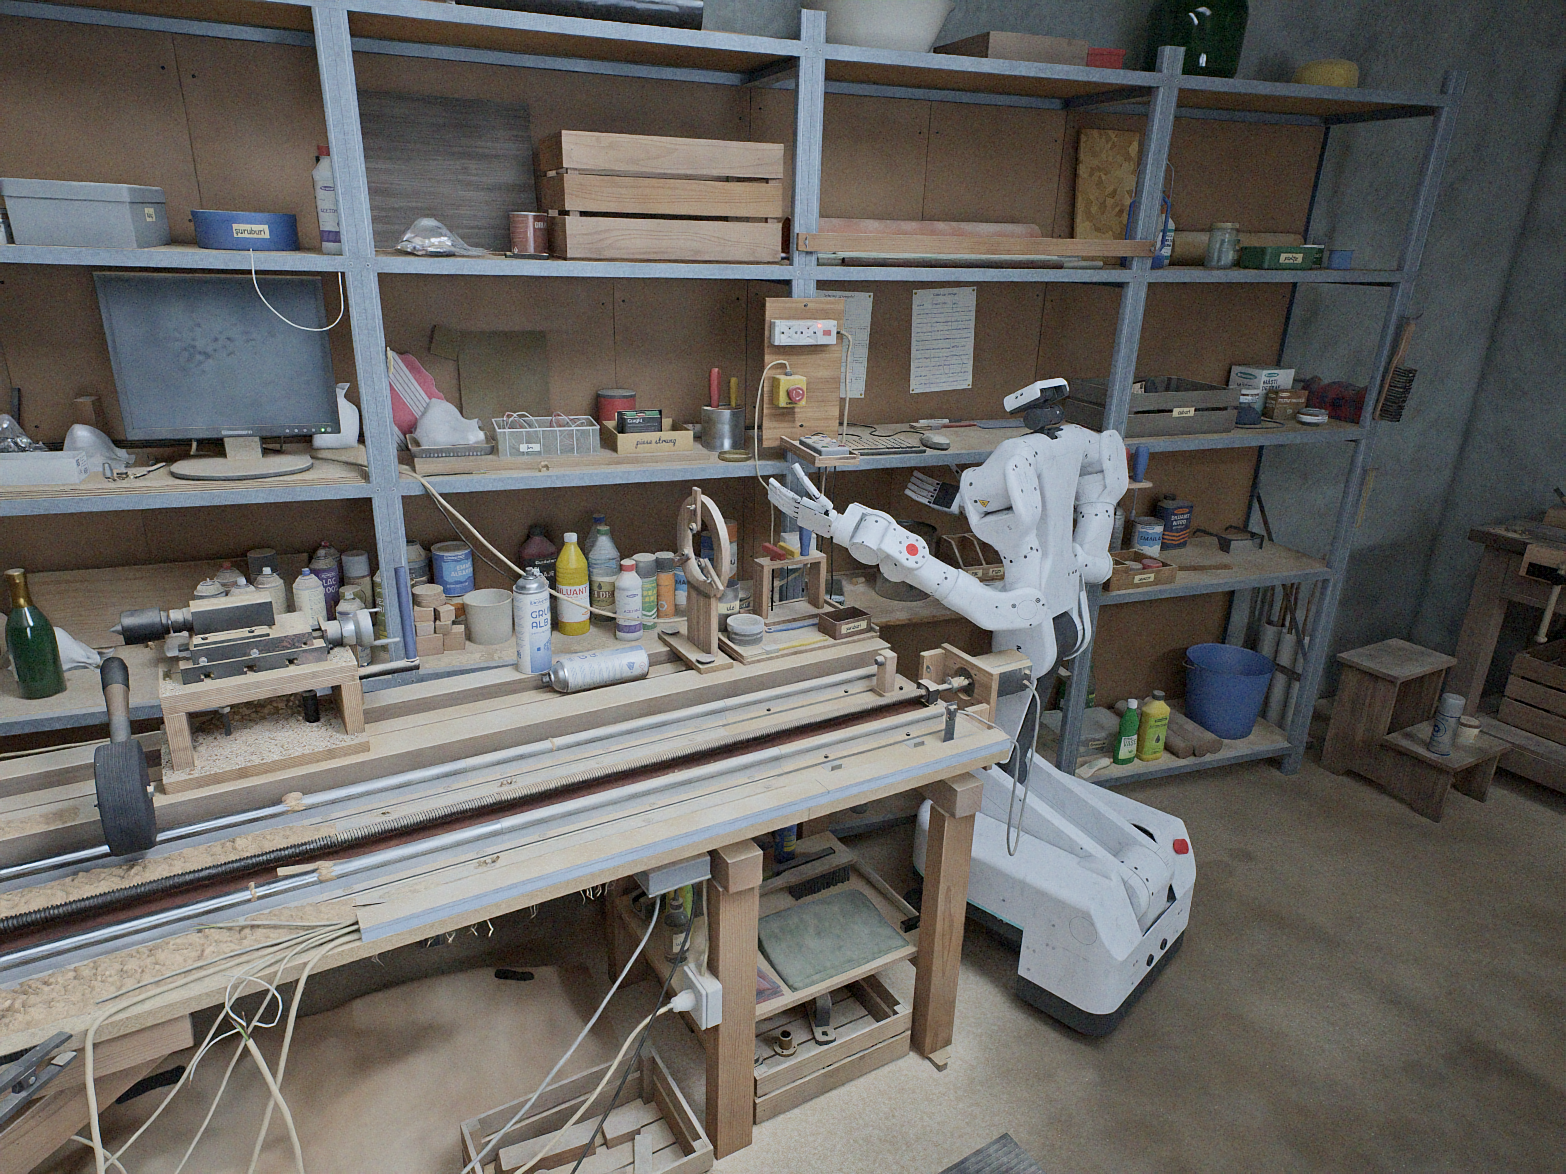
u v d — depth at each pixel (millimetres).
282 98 2278
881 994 2377
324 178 2051
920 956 2263
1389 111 3060
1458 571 4079
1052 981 2379
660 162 2240
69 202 1909
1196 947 2725
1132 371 2808
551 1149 2026
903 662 3380
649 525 2905
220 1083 2003
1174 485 3535
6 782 1725
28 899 1515
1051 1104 2224
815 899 2426
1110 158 3005
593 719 2017
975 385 3128
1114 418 2839
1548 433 3754
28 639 2167
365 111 2324
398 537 2263
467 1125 1975
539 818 1701
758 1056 2268
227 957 1412
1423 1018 2517
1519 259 3755
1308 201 3335
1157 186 2644
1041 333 3149
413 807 1786
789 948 2246
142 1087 1984
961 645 3441
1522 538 3339
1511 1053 2425
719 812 1755
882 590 2965
